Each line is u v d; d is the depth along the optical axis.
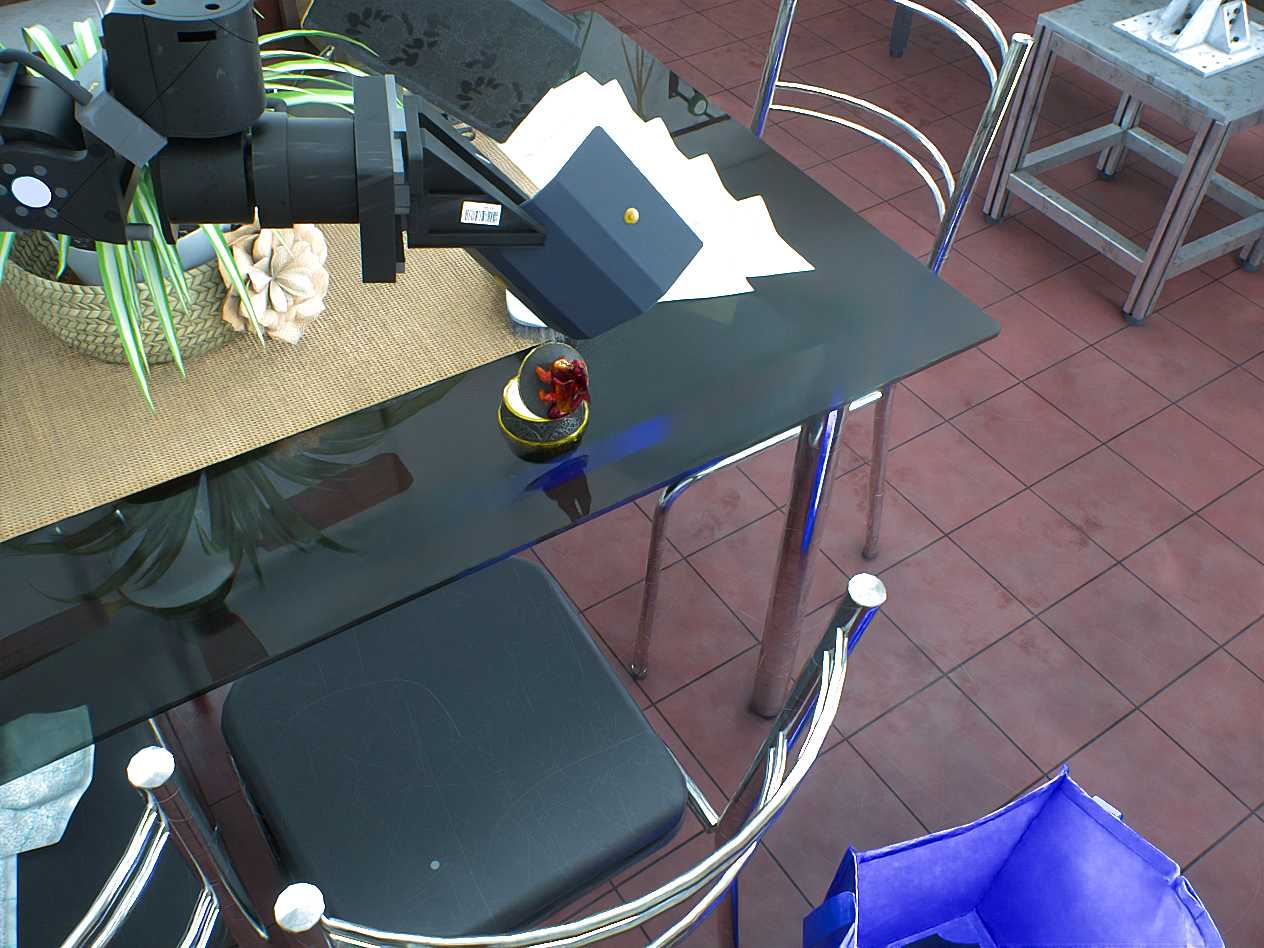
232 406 1.015
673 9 3.256
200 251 1.024
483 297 1.130
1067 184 2.675
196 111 0.551
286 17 2.941
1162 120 2.890
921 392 2.165
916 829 1.556
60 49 1.032
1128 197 2.643
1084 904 1.273
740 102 2.901
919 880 1.274
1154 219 2.583
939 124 2.850
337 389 1.033
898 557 1.885
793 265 1.178
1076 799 1.199
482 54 1.223
